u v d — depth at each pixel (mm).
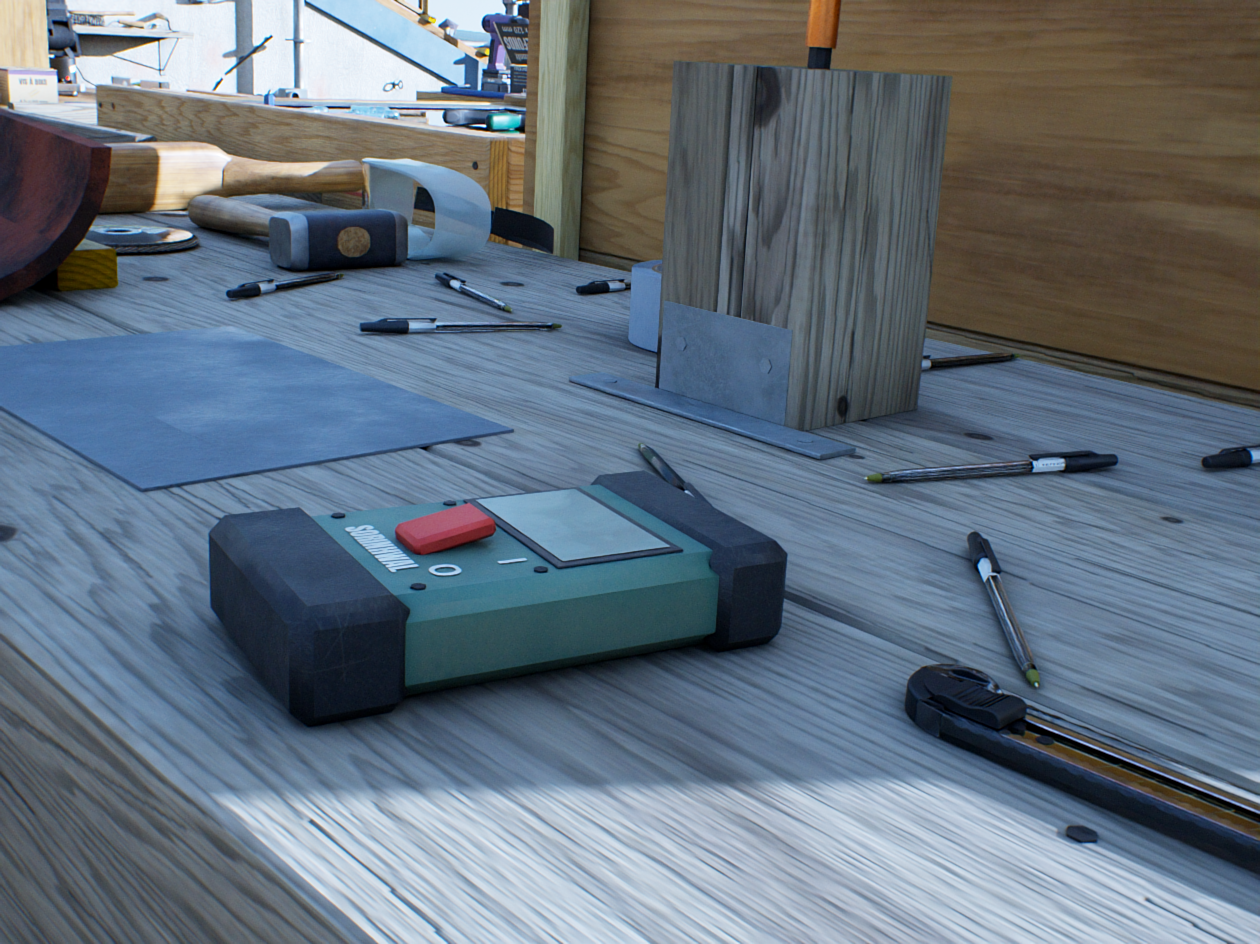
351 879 318
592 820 348
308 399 720
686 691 420
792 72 679
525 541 438
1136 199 953
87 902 470
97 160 922
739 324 727
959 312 1068
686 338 757
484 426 688
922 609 493
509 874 323
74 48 3480
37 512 540
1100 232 975
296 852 327
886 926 312
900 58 1075
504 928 304
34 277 918
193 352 808
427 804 351
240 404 703
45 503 551
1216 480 672
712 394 749
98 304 935
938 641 467
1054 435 737
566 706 407
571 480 616
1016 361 917
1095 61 960
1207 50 904
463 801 353
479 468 629
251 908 335
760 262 711
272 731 383
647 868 329
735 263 724
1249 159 894
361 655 383
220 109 1896
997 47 1013
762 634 449
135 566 493
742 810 356
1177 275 939
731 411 738
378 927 302
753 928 309
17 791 508
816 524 577
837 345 719
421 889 316
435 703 404
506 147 1501
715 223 730
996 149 1025
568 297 1057
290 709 382
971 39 1028
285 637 379
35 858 503
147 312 919
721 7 1199
